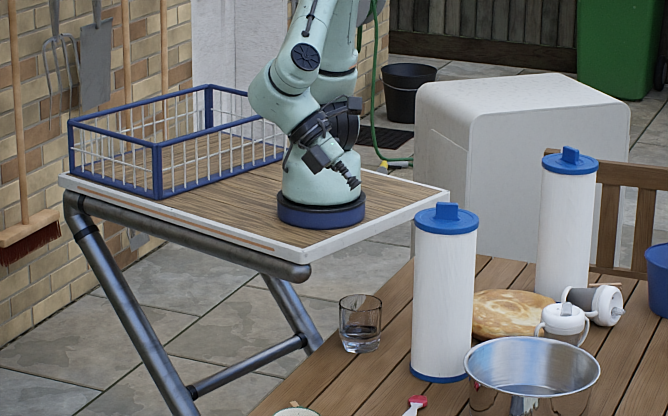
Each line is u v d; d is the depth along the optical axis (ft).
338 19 7.844
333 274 16.154
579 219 9.054
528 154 12.517
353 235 8.351
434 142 12.945
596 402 7.922
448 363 8.111
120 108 9.591
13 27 13.065
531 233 12.808
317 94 8.143
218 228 8.422
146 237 15.963
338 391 8.033
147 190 8.938
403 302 9.313
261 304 15.271
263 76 6.880
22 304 14.349
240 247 8.367
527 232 12.788
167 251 16.809
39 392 13.144
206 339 14.366
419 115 13.245
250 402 13.018
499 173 12.471
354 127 8.309
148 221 8.853
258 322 14.801
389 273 16.203
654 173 10.820
